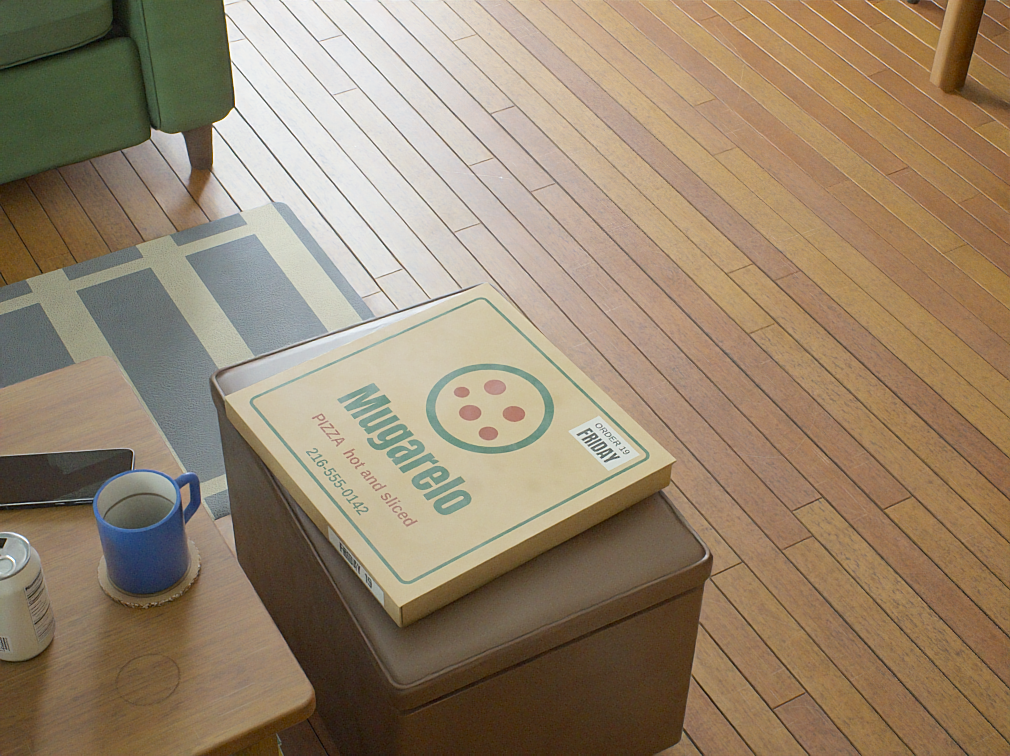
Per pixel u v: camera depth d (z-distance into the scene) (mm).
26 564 1519
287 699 1561
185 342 2576
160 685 1570
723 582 2260
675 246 2785
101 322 2604
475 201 2862
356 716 1870
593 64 3180
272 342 2580
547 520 1768
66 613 1629
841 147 3000
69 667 1583
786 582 2262
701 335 2624
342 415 1876
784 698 2125
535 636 1726
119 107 2710
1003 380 2565
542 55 3199
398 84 3116
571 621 1741
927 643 2195
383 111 3051
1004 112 3088
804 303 2686
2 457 1766
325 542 1802
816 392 2535
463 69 3157
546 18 3295
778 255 2774
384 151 2961
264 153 2947
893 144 3010
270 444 1841
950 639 2201
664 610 1827
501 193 2880
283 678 1578
